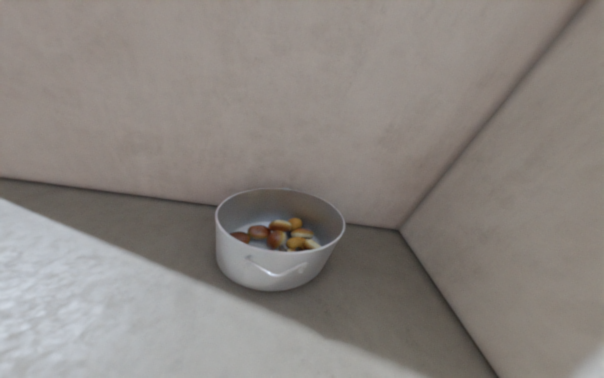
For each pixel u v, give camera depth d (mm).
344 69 647
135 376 408
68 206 819
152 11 560
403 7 557
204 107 718
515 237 569
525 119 624
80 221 758
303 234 811
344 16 568
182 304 552
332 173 892
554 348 443
